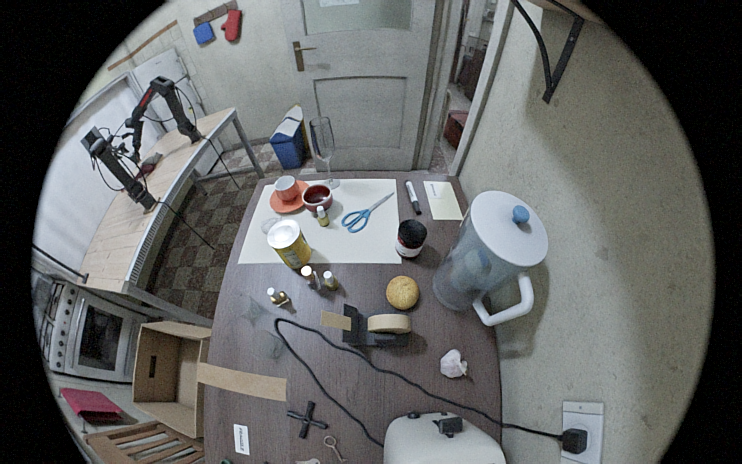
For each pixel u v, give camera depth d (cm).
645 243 12.0
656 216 9.9
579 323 23.3
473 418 36.2
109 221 61.7
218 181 175.4
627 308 14.8
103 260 50.9
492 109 42.3
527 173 34.9
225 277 49.5
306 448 33.9
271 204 57.3
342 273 50.0
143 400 41.4
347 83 101.9
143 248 54.4
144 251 55.2
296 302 47.0
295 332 44.2
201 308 121.1
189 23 55.0
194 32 63.9
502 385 43.1
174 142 87.3
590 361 19.9
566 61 14.9
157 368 52.4
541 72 21.5
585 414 17.6
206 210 158.9
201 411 41.1
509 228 24.4
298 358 41.3
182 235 148.1
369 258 51.5
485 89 40.6
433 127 133.8
